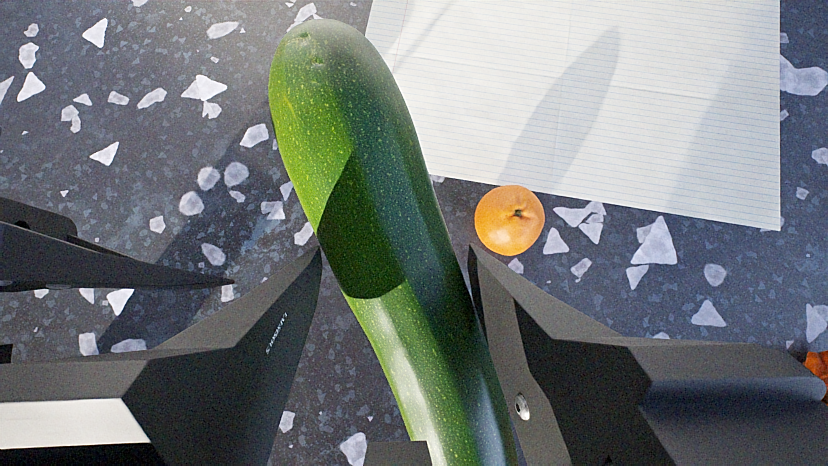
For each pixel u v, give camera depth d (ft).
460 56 1.121
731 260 0.987
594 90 1.090
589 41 1.121
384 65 0.389
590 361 0.202
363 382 0.948
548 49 1.119
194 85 1.124
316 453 0.919
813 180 1.024
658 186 1.029
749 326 0.954
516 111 1.082
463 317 0.363
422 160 0.391
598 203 1.025
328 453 0.918
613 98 1.083
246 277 1.007
